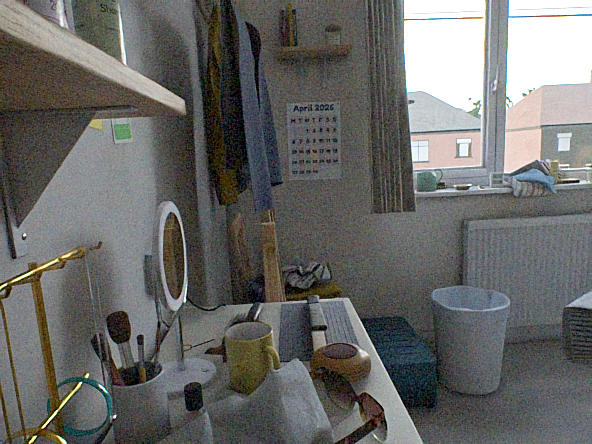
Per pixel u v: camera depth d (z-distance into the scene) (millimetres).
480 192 2371
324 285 2026
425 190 2368
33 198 463
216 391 733
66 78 288
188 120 1471
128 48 886
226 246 2303
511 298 2416
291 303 1135
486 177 2553
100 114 510
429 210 2408
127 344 616
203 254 1604
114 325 608
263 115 1520
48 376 417
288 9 2088
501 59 2441
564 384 2083
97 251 678
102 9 467
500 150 2529
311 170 2340
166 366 799
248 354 702
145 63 1001
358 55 2251
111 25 474
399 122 2164
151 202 983
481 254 2366
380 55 2111
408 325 2318
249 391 716
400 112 2147
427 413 1914
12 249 461
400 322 2363
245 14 2192
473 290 2234
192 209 1449
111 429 644
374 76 2076
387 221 2408
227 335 743
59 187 571
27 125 450
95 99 389
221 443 598
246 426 601
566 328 1577
